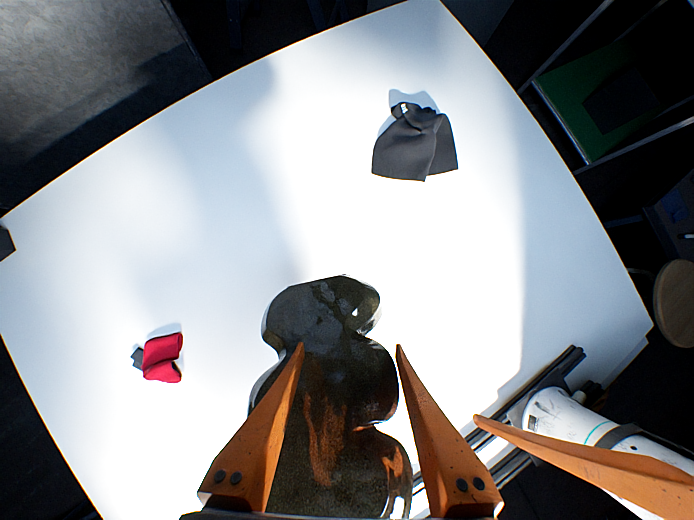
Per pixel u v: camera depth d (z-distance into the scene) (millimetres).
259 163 493
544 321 512
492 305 505
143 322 449
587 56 1327
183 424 439
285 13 1429
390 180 510
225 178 485
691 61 1739
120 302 449
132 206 466
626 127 1300
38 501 1070
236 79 506
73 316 438
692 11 1826
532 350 504
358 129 515
